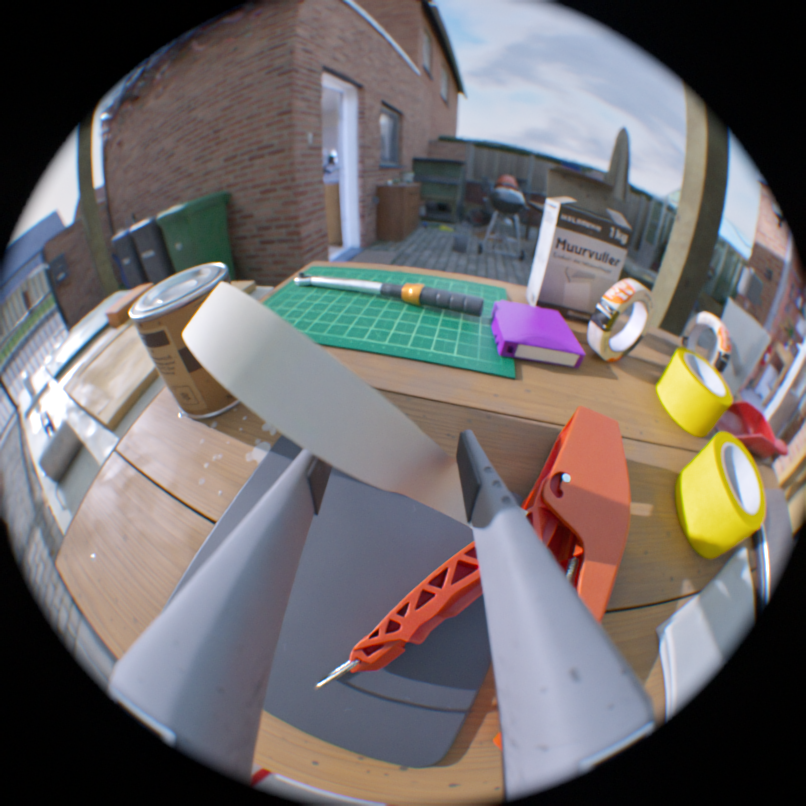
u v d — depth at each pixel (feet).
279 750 0.169
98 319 1.830
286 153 4.847
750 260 3.481
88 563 0.334
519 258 11.021
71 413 0.962
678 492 0.551
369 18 3.283
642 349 1.136
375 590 0.457
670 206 11.880
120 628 0.254
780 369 4.089
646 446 0.706
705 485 0.434
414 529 0.552
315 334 1.064
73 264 5.368
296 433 0.189
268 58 2.698
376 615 0.421
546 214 1.063
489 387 0.887
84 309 6.849
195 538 0.496
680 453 0.672
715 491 0.388
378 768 0.167
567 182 0.986
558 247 1.040
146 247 5.267
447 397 0.850
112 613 0.272
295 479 0.216
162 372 0.621
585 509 0.436
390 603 0.439
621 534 0.391
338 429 0.202
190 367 0.629
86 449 0.815
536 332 0.998
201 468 0.634
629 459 0.675
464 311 1.132
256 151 4.802
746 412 0.661
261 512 0.174
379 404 0.215
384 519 0.567
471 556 0.442
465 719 0.255
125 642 0.232
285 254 6.904
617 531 0.397
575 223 0.940
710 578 0.333
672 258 1.452
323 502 0.588
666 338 1.276
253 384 0.181
